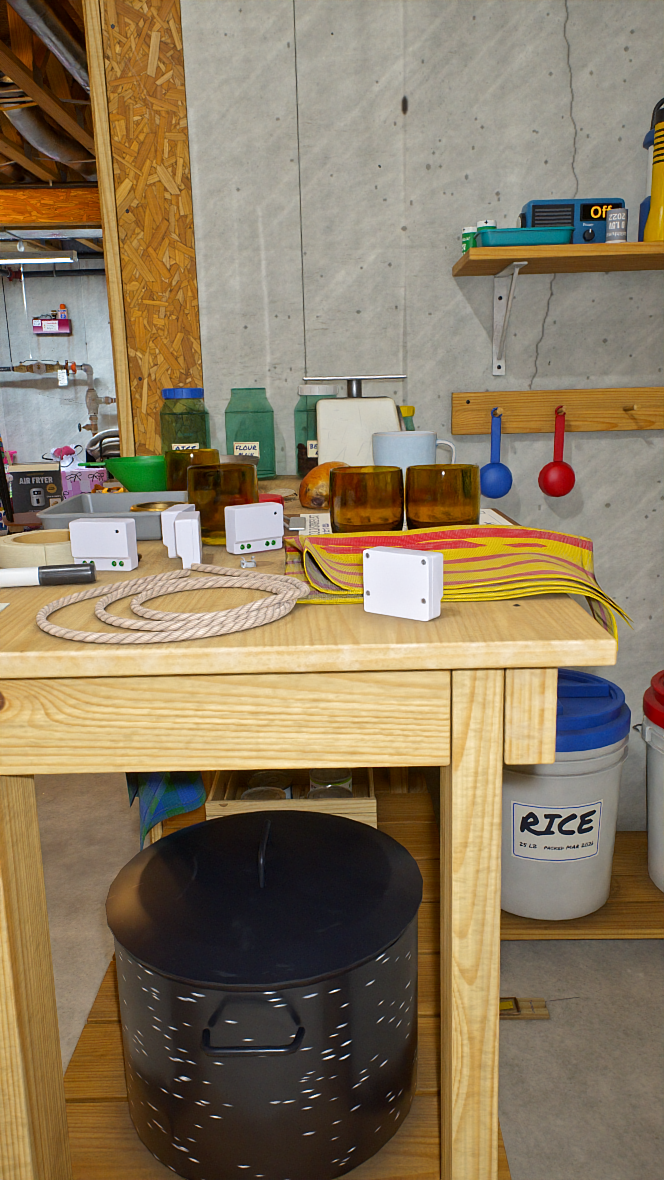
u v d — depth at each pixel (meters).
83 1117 1.015
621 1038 1.457
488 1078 0.734
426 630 0.644
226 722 0.668
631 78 1.626
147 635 0.626
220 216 1.681
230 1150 0.890
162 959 0.873
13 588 0.815
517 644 0.612
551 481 1.718
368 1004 0.895
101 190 1.694
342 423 1.392
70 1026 1.514
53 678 0.662
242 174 1.665
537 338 1.725
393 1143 0.969
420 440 1.292
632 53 1.617
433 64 1.623
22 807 0.745
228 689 0.663
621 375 1.739
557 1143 1.264
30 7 3.317
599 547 1.814
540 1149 1.254
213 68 1.627
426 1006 1.175
